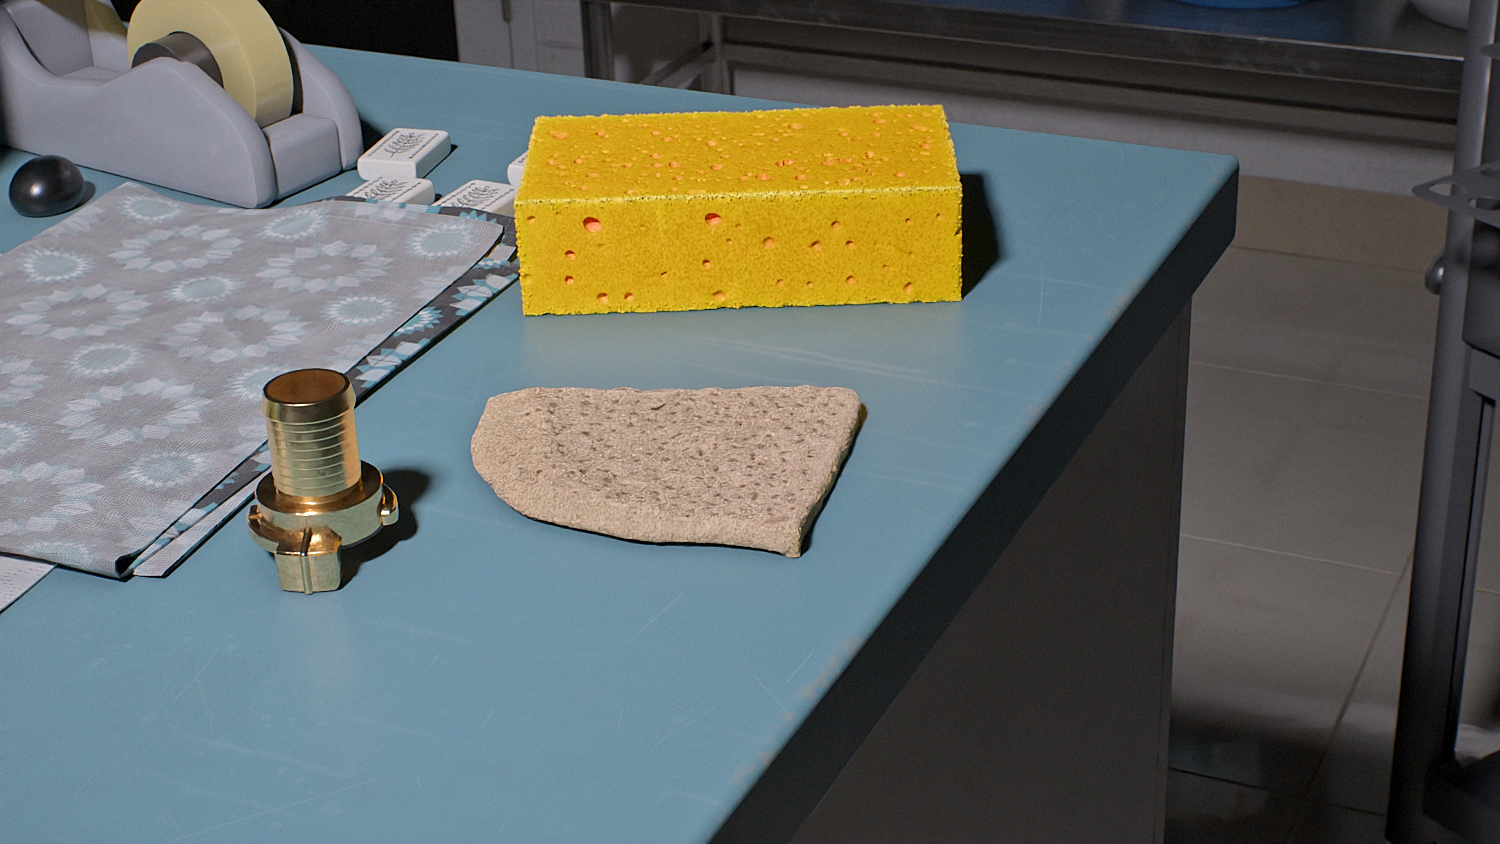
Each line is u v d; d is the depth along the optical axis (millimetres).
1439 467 1695
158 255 829
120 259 826
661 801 543
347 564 644
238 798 549
